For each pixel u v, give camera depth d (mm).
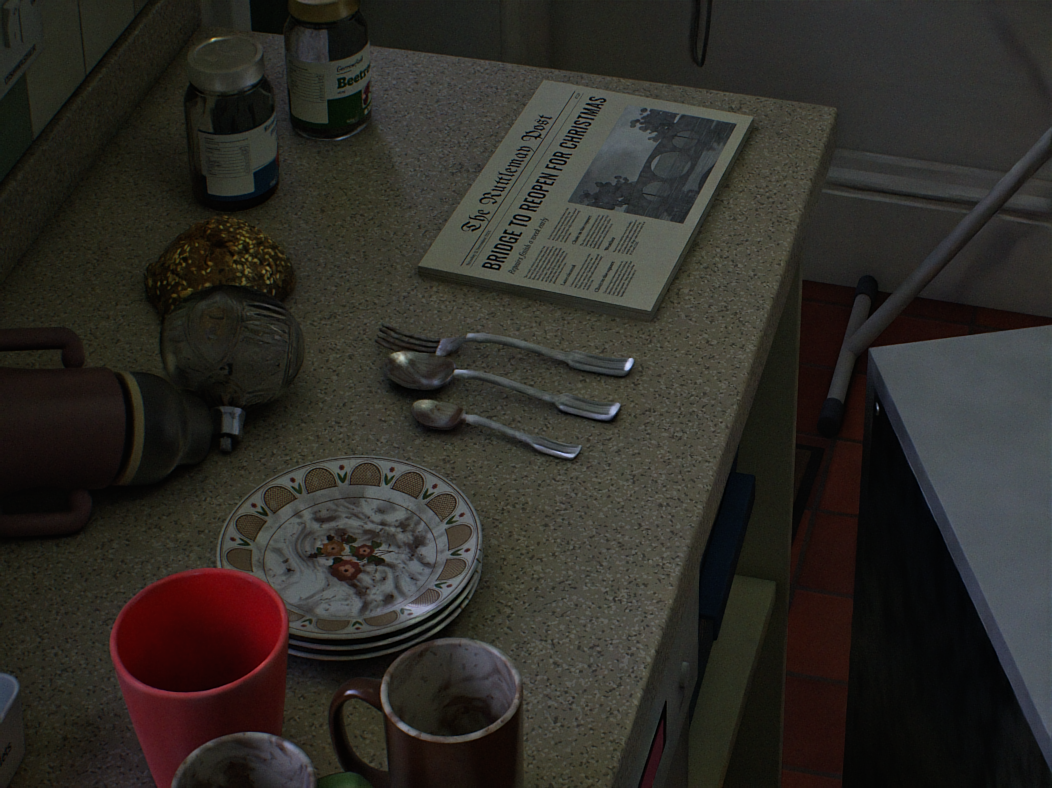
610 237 1925
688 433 1748
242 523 1600
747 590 2351
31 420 1598
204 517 1656
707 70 3511
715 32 3478
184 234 1869
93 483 1632
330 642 1523
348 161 2020
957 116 3468
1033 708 1614
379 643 1523
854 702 2080
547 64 3535
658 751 1662
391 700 1398
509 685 1411
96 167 2003
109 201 1963
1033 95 3427
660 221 1945
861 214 3554
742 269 1913
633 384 1791
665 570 1631
